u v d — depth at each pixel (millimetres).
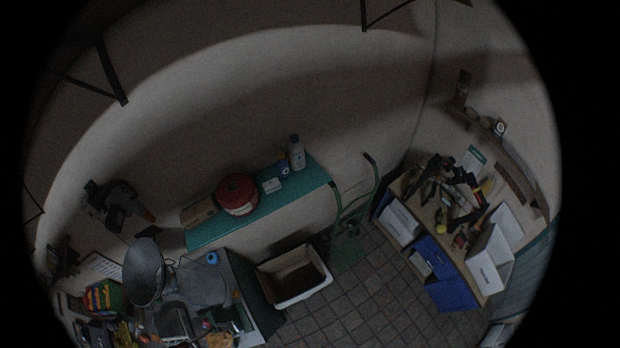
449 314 848
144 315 680
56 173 180
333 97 692
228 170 692
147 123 395
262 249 1381
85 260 424
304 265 1283
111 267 601
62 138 168
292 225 1326
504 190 556
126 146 388
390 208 1519
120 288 707
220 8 278
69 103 142
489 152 654
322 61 547
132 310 670
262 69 481
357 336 1068
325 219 1588
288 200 650
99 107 249
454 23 384
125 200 401
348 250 1680
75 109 175
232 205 552
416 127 1328
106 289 605
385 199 1468
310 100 652
